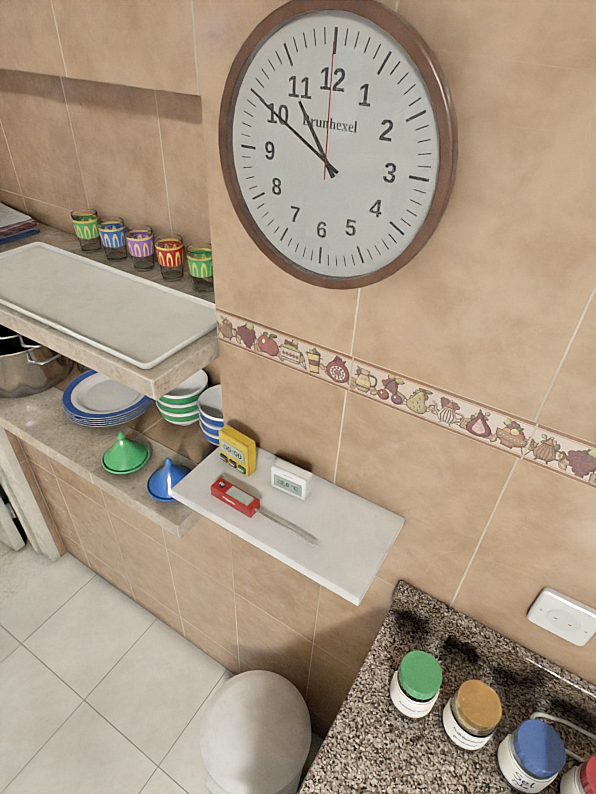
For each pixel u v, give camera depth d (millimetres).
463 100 459
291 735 1175
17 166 1152
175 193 932
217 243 714
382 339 645
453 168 459
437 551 798
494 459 646
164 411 1099
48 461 1577
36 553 1999
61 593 1867
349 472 815
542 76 419
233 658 1589
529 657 787
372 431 739
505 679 834
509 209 485
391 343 640
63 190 1106
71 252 1079
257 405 856
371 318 637
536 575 710
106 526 1597
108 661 1680
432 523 771
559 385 549
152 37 599
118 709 1566
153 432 1141
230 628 1468
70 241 1129
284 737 1169
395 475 761
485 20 420
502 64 429
